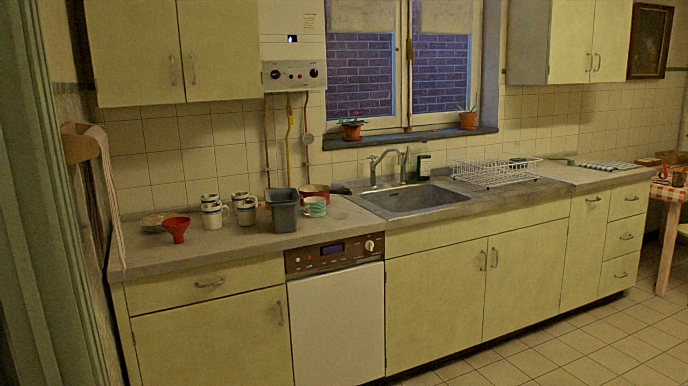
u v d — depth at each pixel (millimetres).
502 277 2281
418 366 2273
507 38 2667
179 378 1651
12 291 913
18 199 883
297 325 1819
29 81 847
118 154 1905
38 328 940
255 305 1719
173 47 1615
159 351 1595
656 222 3845
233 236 1742
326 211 2025
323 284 1828
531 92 2845
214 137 2065
